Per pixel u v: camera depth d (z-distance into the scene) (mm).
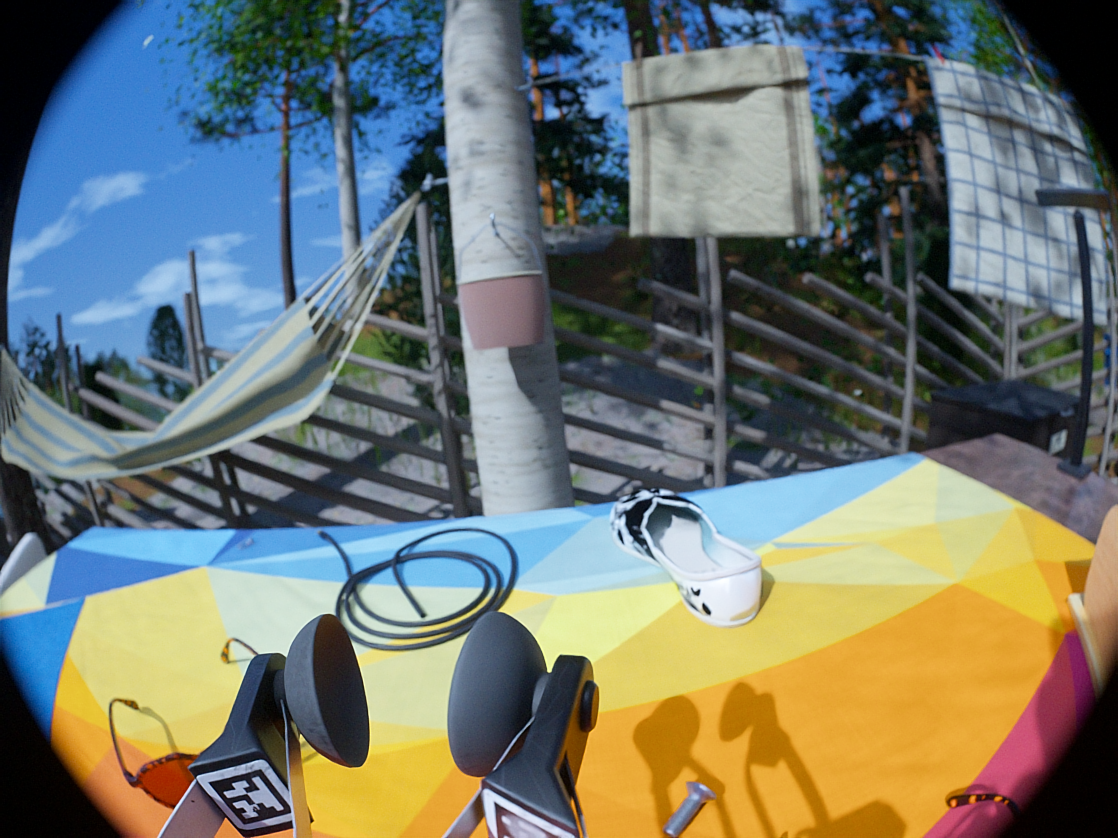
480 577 426
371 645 320
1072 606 176
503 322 982
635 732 232
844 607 306
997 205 527
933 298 3176
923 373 1734
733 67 728
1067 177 381
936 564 321
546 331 1202
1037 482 394
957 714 166
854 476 545
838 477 551
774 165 771
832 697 223
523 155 1083
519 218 1097
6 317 990
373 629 340
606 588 390
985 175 523
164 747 175
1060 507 319
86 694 182
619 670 288
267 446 1536
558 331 1550
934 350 1715
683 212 918
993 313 1720
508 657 83
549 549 471
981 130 495
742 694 247
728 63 730
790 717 218
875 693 214
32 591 289
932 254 3169
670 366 1617
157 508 1550
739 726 222
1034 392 1353
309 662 78
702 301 1578
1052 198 323
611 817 175
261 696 74
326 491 1599
